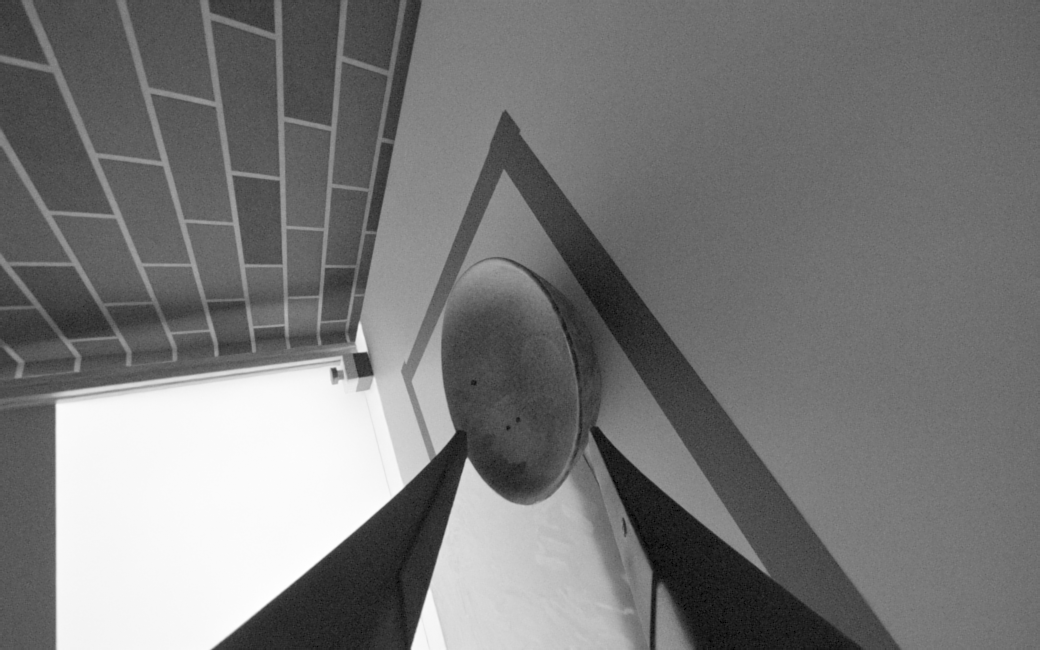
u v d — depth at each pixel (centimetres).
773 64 16.1
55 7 39.7
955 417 12.8
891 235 13.7
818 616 6.9
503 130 32.8
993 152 11.6
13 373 71.3
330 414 83.2
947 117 12.3
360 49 53.9
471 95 36.7
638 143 21.9
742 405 18.5
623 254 23.6
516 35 30.2
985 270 12.0
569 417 26.7
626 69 22.1
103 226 59.0
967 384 12.5
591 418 21.0
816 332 15.8
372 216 78.8
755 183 17.1
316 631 6.8
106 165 52.7
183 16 44.1
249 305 84.9
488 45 33.5
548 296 20.6
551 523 32.4
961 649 13.2
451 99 40.2
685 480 21.5
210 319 83.5
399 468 71.1
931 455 13.4
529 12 28.6
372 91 59.1
